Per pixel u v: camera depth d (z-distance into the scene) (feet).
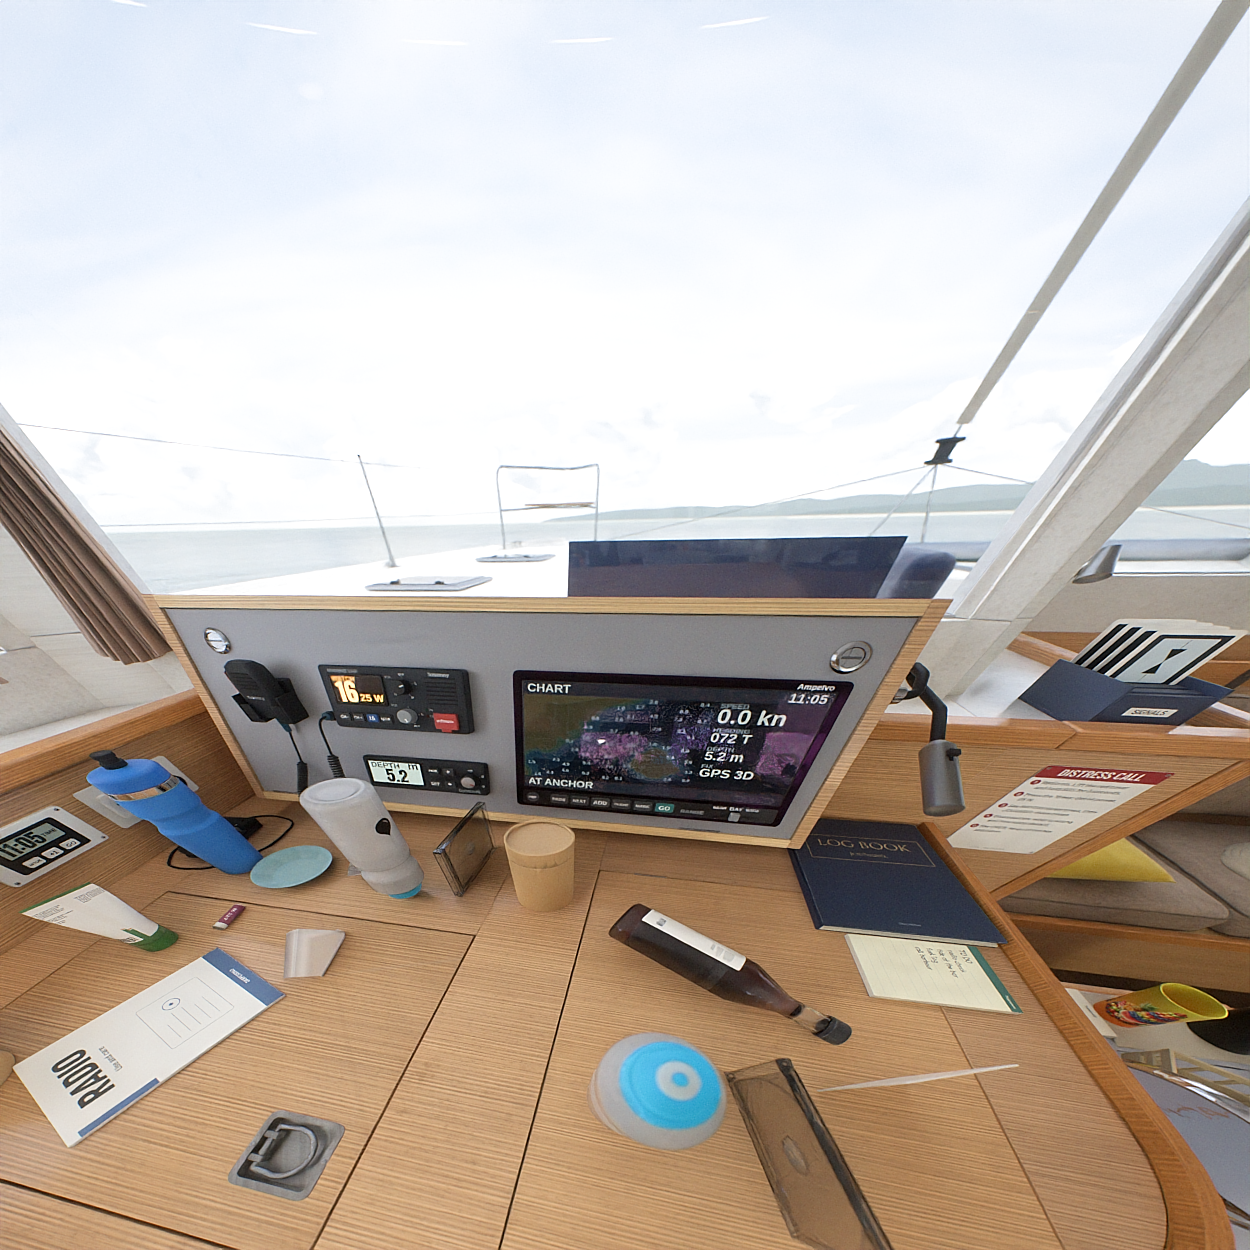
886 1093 1.211
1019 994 1.451
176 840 1.733
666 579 2.807
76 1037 1.375
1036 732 1.628
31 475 1.420
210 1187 1.067
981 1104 1.184
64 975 1.587
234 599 1.583
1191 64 5.776
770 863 2.024
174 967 1.606
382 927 1.747
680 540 2.636
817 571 2.627
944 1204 1.014
